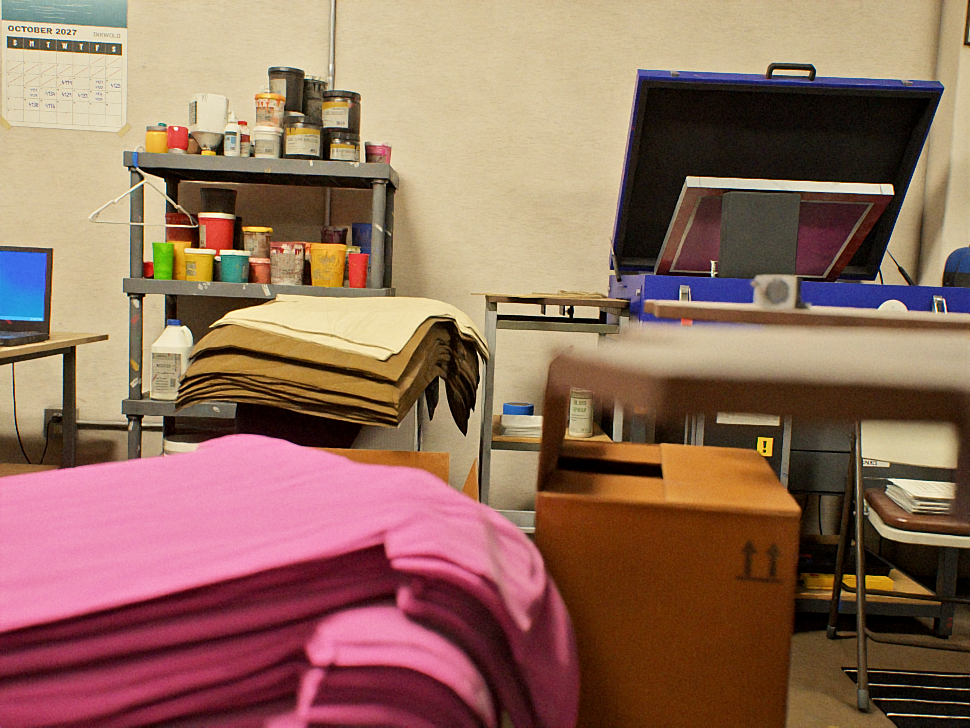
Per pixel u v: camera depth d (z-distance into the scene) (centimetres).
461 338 260.8
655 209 333.3
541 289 352.6
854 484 253.7
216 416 308.0
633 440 279.5
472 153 347.9
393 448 252.4
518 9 343.7
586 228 350.8
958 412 31.2
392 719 81.0
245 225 349.2
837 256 324.3
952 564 283.9
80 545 90.2
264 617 85.2
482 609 88.9
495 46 344.7
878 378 31.2
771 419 31.3
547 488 124.4
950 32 338.3
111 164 346.7
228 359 233.5
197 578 82.7
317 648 84.6
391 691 82.1
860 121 312.8
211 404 307.6
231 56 343.9
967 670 263.4
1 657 75.4
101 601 78.7
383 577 92.2
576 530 120.5
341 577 90.1
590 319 326.3
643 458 148.4
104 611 79.9
